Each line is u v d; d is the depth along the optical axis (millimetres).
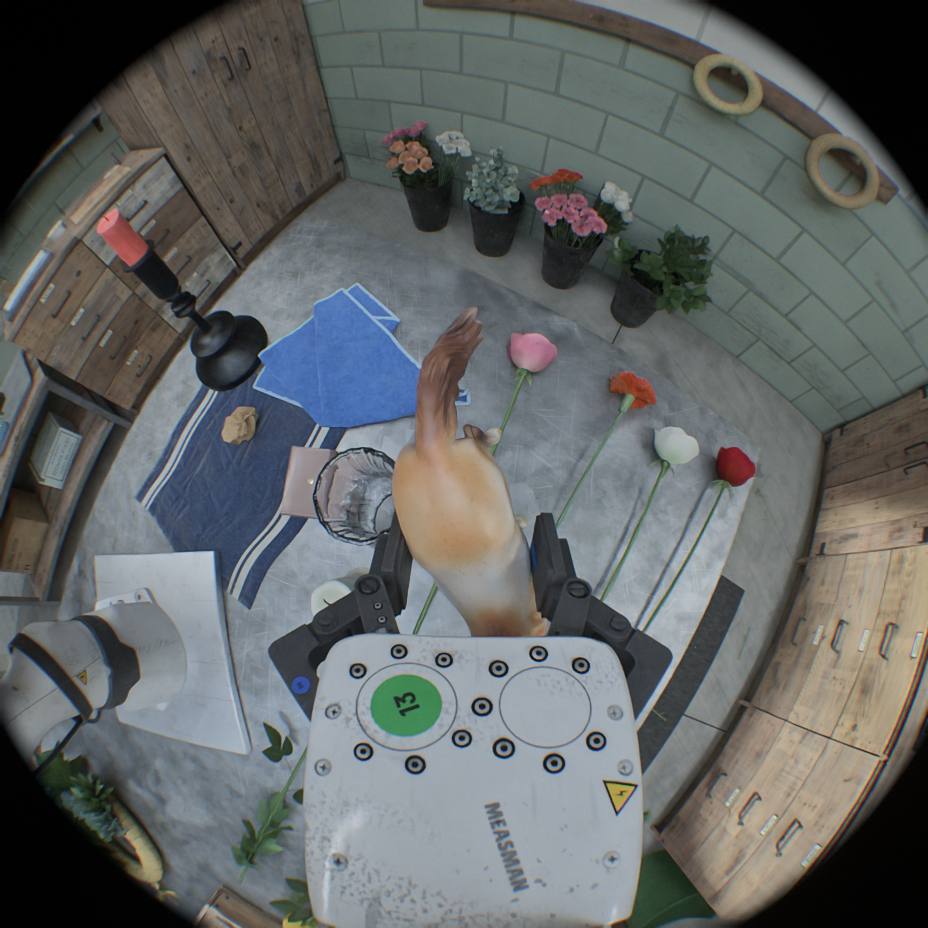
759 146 627
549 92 869
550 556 154
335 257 540
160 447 467
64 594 404
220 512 446
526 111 992
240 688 394
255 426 460
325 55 919
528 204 1461
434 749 82
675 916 669
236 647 407
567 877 51
